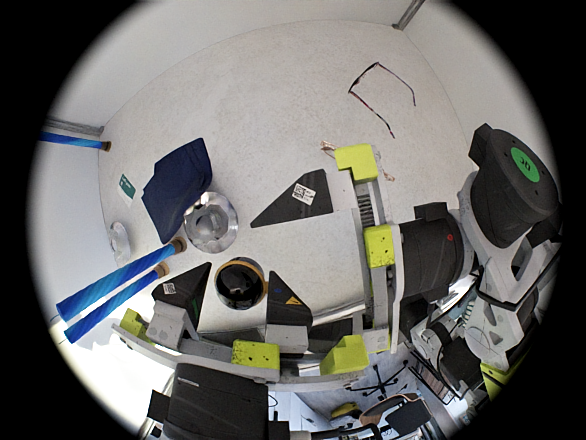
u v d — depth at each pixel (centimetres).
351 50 30.7
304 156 34.4
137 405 14.2
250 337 35.6
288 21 28.4
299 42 30.5
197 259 37.0
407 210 35.8
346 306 37.2
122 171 34.1
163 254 28.4
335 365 7.8
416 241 10.2
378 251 10.3
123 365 20.3
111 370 15.2
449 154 34.0
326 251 36.8
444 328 21.0
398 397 86.0
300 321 10.0
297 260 37.0
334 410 146.9
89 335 15.1
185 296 9.8
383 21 26.3
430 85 31.3
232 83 32.1
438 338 20.3
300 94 32.7
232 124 33.5
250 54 30.9
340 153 11.0
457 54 16.8
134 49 14.8
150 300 38.8
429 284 9.9
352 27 29.0
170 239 34.9
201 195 30.3
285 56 31.2
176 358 6.6
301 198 11.7
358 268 37.3
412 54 29.7
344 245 36.6
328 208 11.0
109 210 35.4
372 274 11.8
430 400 84.0
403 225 11.7
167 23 13.8
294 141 34.1
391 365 135.4
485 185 5.8
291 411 96.7
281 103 33.0
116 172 34.0
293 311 10.7
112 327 5.9
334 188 11.3
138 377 22.3
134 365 24.3
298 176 34.9
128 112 31.7
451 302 36.8
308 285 37.7
